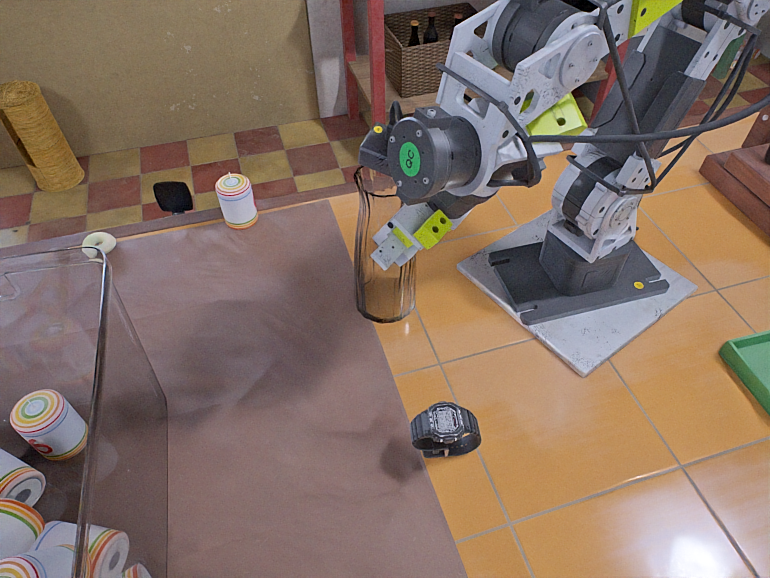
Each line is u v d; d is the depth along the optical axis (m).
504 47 0.438
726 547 0.553
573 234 0.702
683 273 0.792
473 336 0.717
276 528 0.560
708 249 0.824
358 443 0.620
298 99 2.541
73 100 2.255
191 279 0.777
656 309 0.735
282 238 0.832
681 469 0.604
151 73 2.270
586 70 0.427
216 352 0.698
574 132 0.480
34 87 2.064
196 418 0.638
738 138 1.008
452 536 0.556
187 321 0.729
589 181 0.623
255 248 0.818
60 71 2.166
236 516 0.568
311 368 0.683
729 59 2.812
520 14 0.422
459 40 0.434
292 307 0.746
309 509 0.572
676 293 0.753
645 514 0.573
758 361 0.691
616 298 0.734
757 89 2.824
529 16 0.417
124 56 2.195
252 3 2.197
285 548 0.548
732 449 0.620
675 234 0.844
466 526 0.563
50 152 2.160
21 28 2.030
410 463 0.605
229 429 0.630
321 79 2.506
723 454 0.616
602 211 0.623
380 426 0.633
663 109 0.562
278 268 0.792
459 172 0.437
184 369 0.681
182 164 2.398
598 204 0.615
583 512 0.573
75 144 2.383
